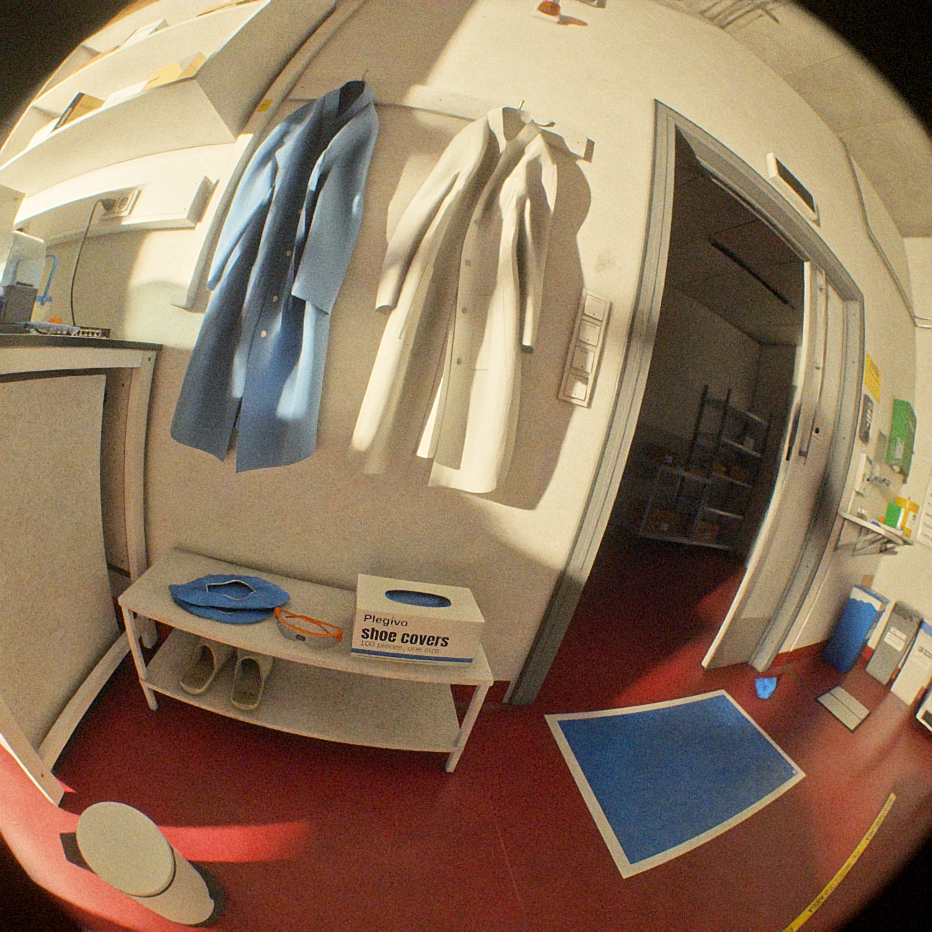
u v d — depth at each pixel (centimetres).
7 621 27.5
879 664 126.1
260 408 77.7
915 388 136.8
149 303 68.9
